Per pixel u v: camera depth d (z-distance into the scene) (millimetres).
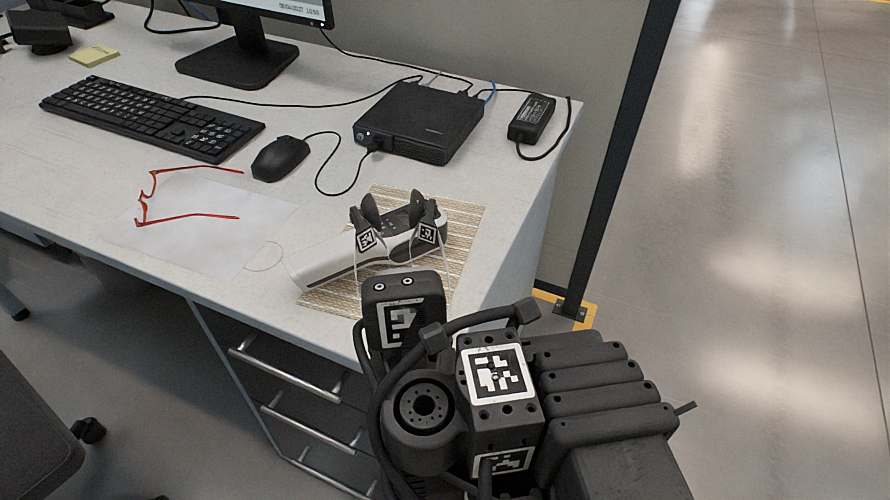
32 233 1573
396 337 320
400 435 238
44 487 754
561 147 878
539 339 262
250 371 855
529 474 262
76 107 924
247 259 682
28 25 1055
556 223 1304
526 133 862
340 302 629
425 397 254
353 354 578
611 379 239
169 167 828
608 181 1152
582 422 219
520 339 262
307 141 884
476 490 257
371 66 1087
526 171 825
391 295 300
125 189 788
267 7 934
